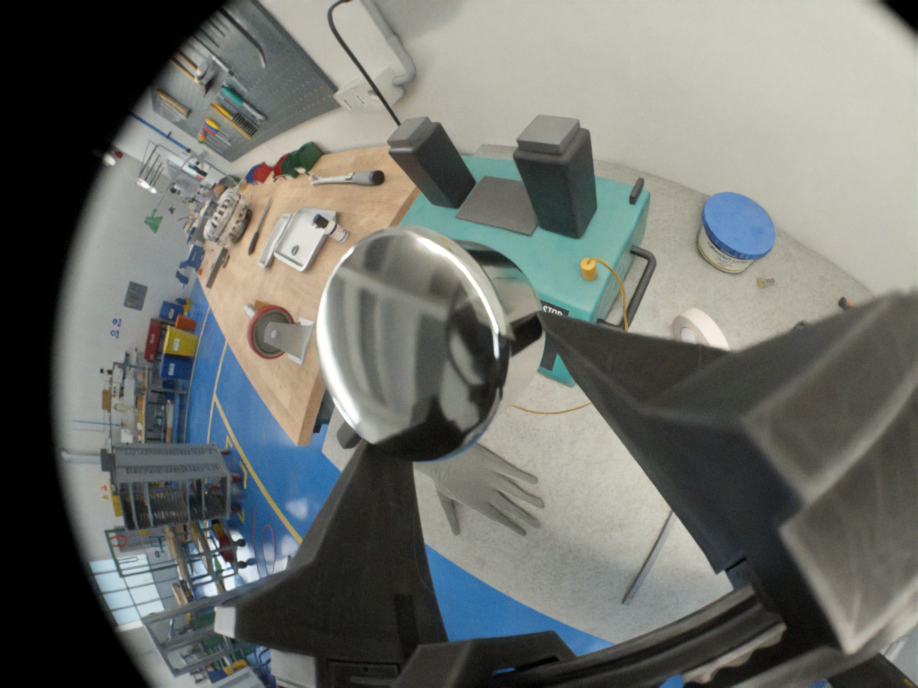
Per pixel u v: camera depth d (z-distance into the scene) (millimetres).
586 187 240
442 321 55
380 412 63
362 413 65
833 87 109
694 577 340
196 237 934
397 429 64
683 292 388
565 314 301
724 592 327
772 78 153
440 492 401
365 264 54
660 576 349
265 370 548
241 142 539
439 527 412
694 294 385
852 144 156
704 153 331
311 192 618
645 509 366
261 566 1643
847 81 89
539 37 220
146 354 1983
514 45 241
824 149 194
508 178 328
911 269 221
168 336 1842
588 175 230
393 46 229
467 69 302
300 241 578
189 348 2316
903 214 169
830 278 343
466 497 392
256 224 707
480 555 396
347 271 55
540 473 396
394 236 52
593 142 416
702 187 404
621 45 204
